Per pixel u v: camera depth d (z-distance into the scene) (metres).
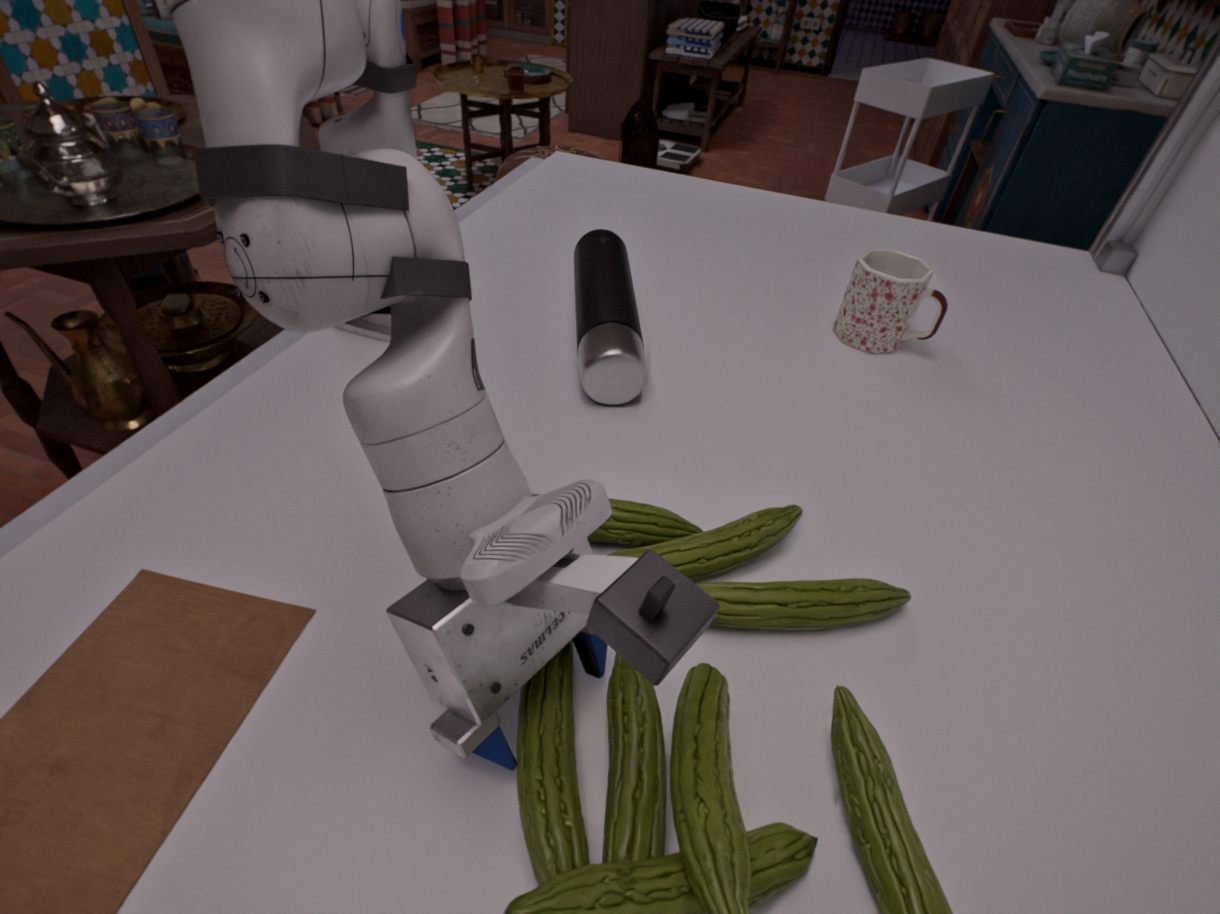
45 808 0.365
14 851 0.349
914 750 0.425
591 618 0.284
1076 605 0.523
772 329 0.814
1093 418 0.719
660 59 3.377
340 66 0.262
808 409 0.695
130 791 0.374
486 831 0.373
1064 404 0.735
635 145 3.456
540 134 3.062
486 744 0.363
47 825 0.359
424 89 4.212
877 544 0.558
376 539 0.524
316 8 0.246
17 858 0.347
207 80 0.249
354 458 0.592
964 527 0.580
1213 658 0.495
